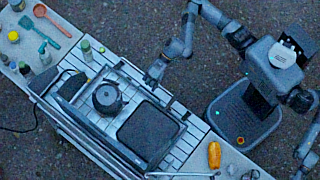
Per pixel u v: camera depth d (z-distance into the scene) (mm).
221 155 2704
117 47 3740
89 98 2720
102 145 2699
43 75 2634
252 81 2560
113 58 2852
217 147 2666
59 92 2399
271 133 3407
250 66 2464
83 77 2561
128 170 2413
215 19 2515
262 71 2391
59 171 3444
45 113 2996
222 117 3340
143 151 2593
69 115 2584
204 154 2703
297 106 2371
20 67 2577
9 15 2919
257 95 3149
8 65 2805
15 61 2830
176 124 2641
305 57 2355
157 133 2624
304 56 2357
